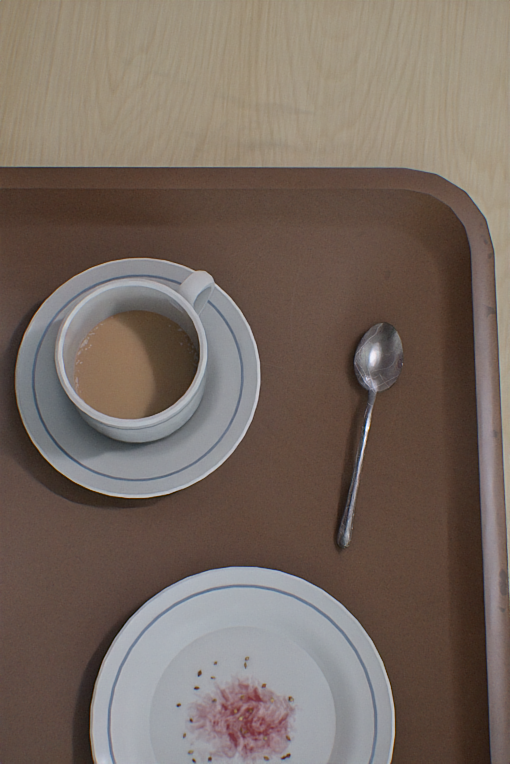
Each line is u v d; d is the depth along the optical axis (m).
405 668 0.812
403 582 0.824
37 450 0.841
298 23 0.915
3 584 0.822
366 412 0.836
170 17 0.915
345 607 0.820
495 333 0.842
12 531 0.829
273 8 0.917
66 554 0.826
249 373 0.834
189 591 0.806
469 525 0.822
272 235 0.875
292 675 0.804
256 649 0.808
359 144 0.895
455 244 0.863
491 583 0.806
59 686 0.808
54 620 0.817
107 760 0.783
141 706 0.796
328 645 0.802
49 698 0.806
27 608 0.819
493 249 0.856
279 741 0.795
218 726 0.797
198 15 0.915
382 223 0.876
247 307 0.864
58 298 0.844
